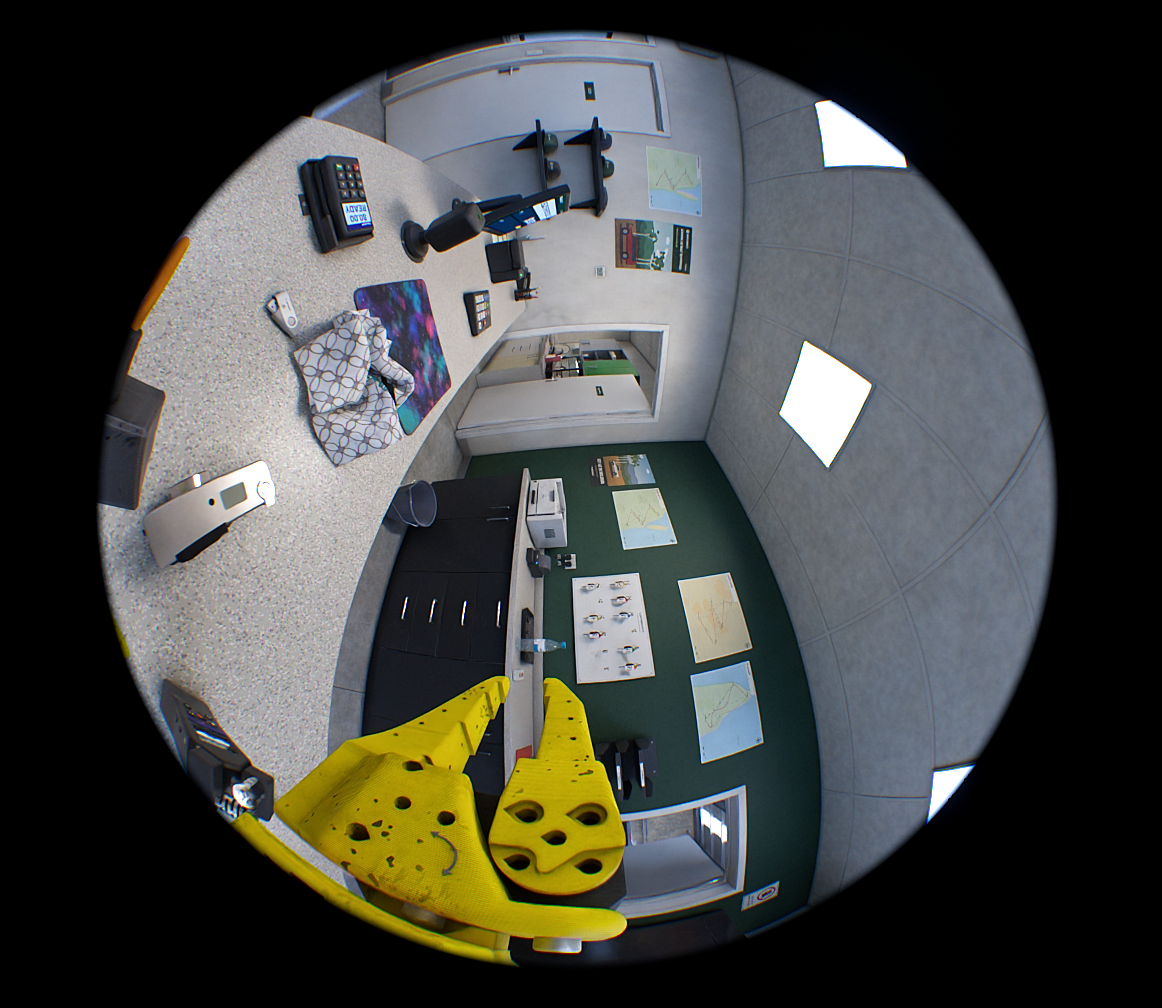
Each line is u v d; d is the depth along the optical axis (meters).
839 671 0.840
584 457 2.671
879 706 0.460
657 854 0.722
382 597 1.307
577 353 4.962
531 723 1.128
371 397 0.286
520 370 3.150
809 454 1.255
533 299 1.660
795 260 0.818
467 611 1.240
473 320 0.682
